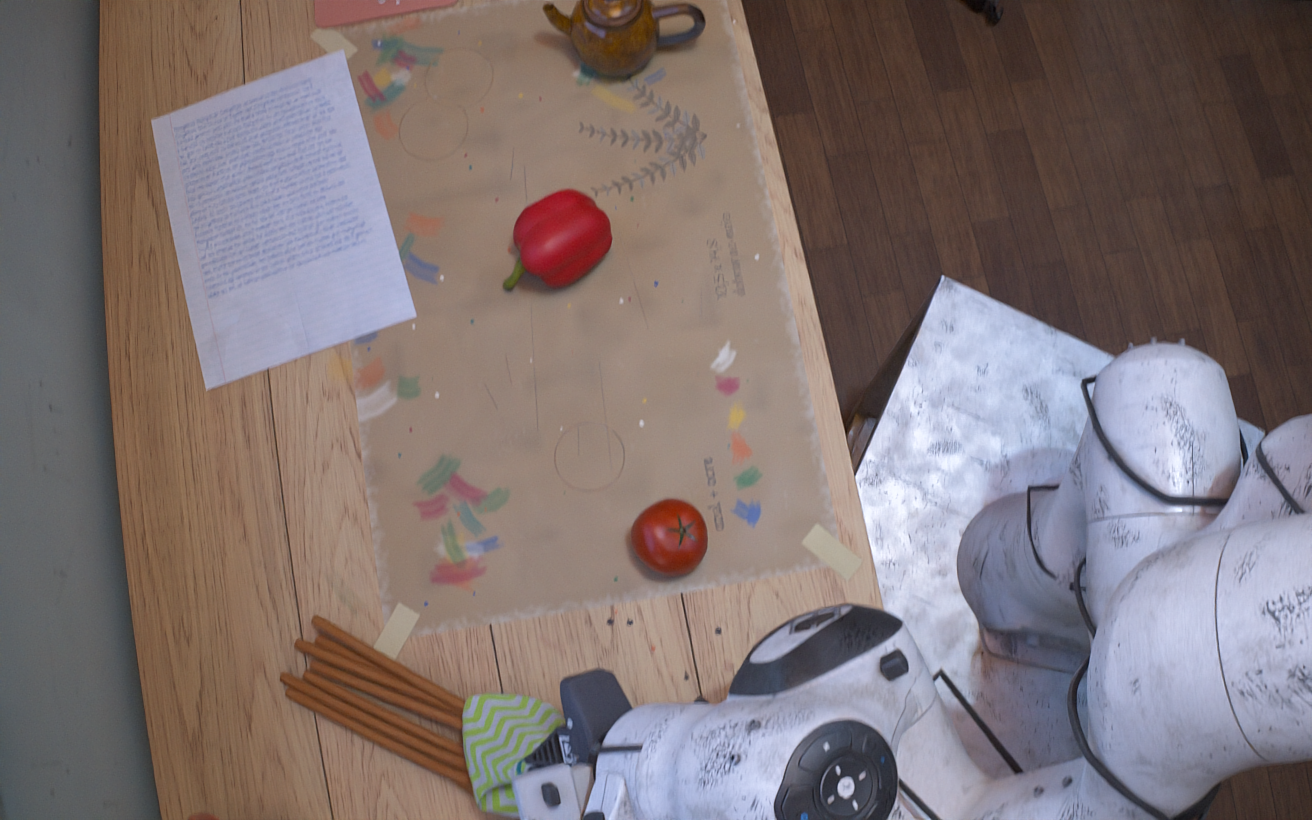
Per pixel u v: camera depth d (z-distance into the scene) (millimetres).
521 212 993
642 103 1072
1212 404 730
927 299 1197
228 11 1096
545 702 960
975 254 1834
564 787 680
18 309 887
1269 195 1862
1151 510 719
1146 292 1823
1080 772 572
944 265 1830
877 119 1882
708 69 1079
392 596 977
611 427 1008
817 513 993
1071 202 1854
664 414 1010
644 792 629
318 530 989
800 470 1001
